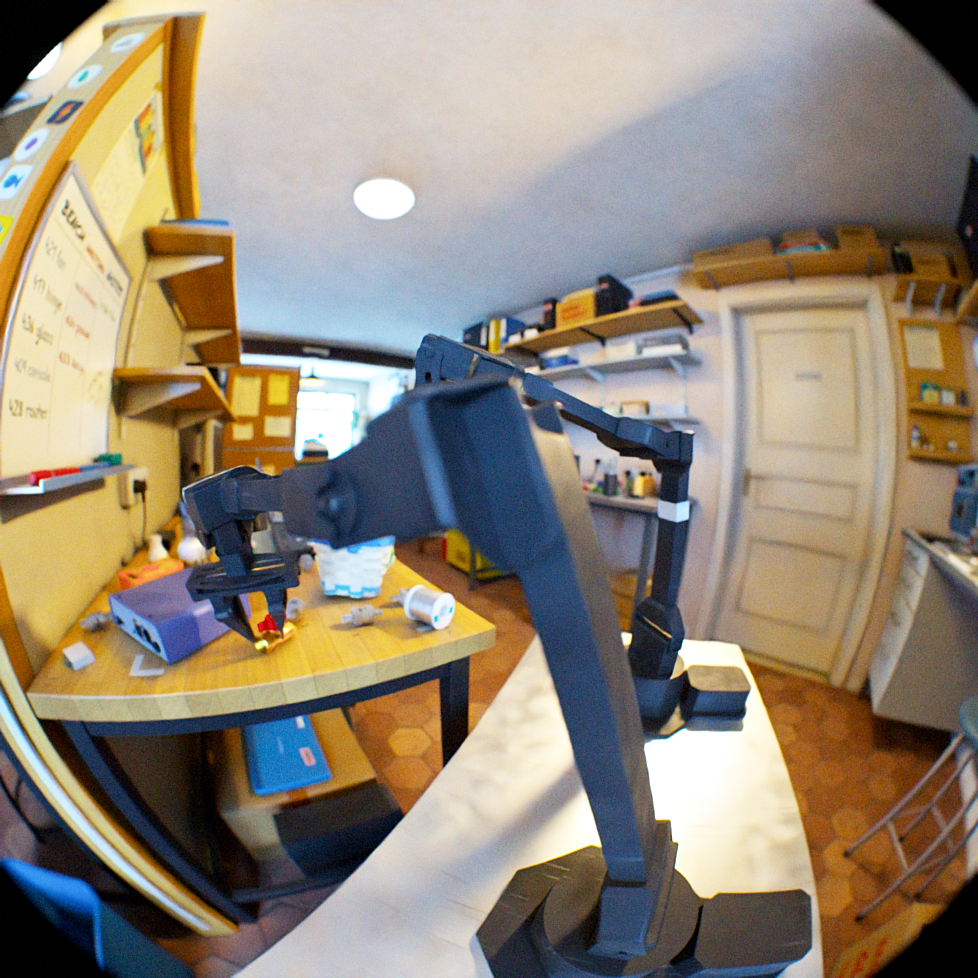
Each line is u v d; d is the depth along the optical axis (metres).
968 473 0.468
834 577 1.207
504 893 0.176
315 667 0.365
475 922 0.145
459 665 0.519
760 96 0.390
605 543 2.323
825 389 1.225
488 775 0.350
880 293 0.790
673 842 0.140
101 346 0.347
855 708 0.826
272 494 0.188
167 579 0.397
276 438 2.351
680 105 0.582
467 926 0.140
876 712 0.601
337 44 0.377
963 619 0.366
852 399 1.106
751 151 0.664
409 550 3.622
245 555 0.340
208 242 0.516
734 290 1.473
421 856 0.220
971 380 0.457
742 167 0.771
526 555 0.108
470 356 0.354
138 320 0.498
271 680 0.320
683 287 1.724
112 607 0.298
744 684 0.419
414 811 0.282
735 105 0.482
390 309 2.817
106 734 0.178
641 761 0.121
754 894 0.094
